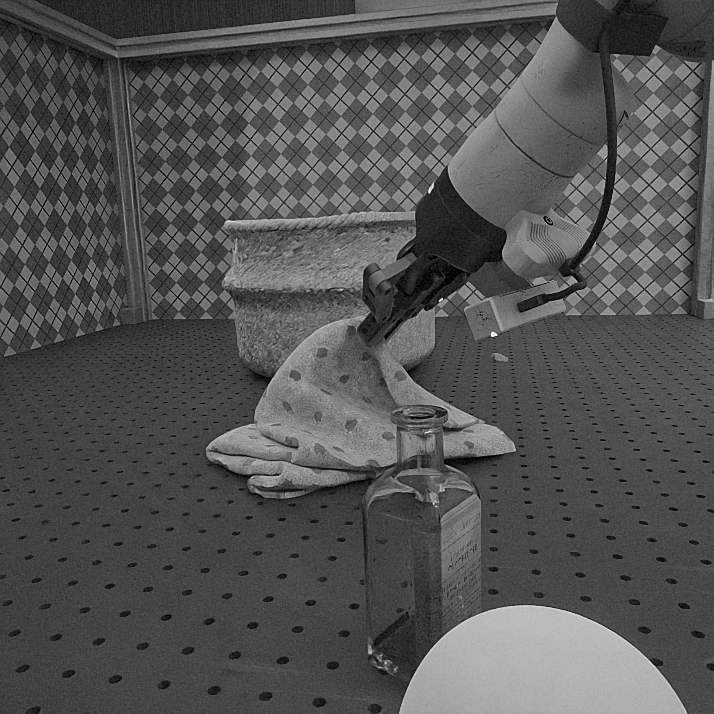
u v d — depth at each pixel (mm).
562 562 404
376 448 534
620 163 1346
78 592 391
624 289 1391
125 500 524
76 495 538
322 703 296
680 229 1347
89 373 1014
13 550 447
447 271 519
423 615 289
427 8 1326
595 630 95
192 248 1569
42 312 1288
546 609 100
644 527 445
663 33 364
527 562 405
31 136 1257
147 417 758
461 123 1392
